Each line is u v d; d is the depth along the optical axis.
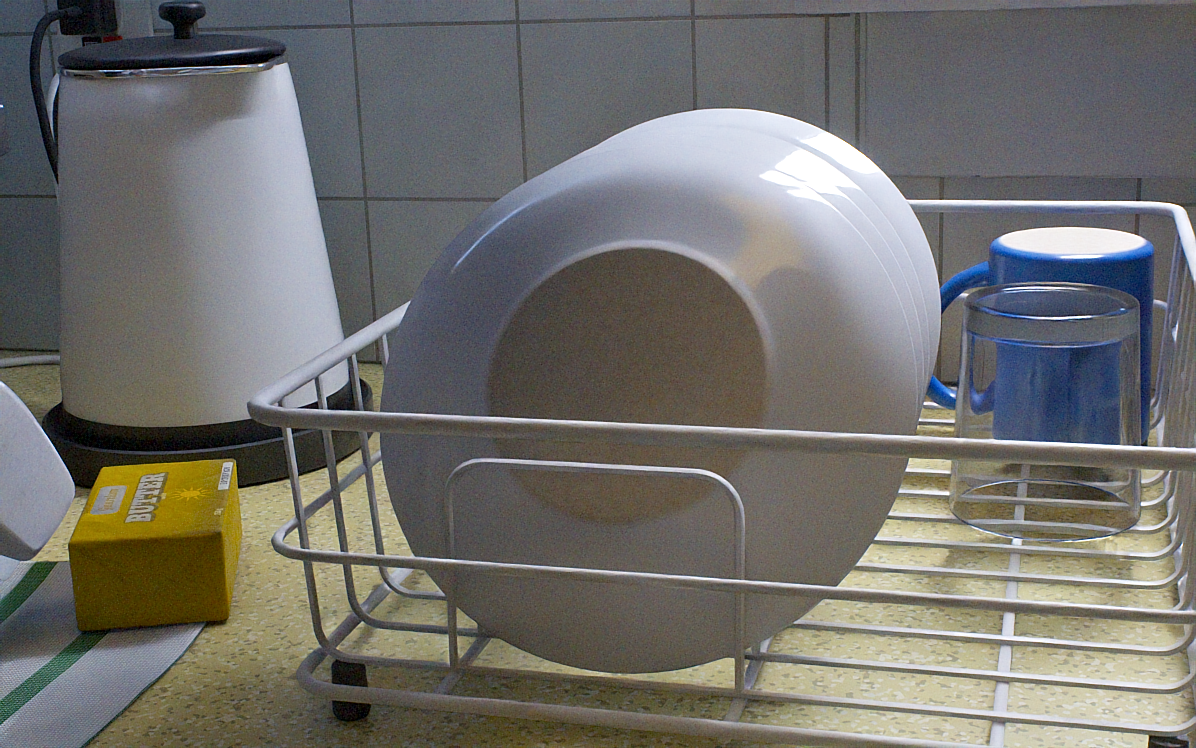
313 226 0.893
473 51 1.015
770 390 0.570
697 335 0.582
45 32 1.093
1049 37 0.912
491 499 0.587
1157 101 0.905
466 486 0.592
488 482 0.589
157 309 0.843
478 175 1.036
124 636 0.678
